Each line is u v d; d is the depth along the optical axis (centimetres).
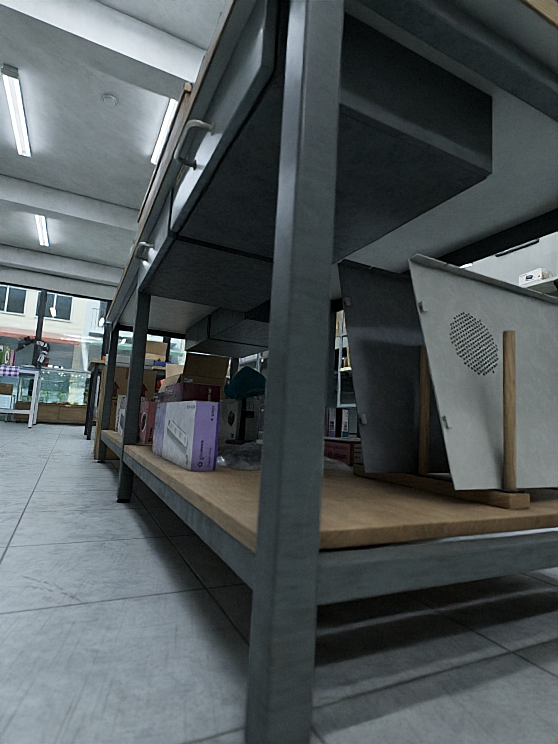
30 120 402.8
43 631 50.1
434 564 38.8
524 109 62.7
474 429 58.3
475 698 42.3
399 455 70.2
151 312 200.9
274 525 32.1
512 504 54.0
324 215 35.9
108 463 217.2
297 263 34.3
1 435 374.9
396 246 112.3
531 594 71.1
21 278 746.3
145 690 40.5
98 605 57.7
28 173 494.3
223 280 111.8
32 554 76.1
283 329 34.3
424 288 64.0
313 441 33.6
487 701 41.9
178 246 91.2
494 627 58.1
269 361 36.1
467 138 57.4
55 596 59.6
